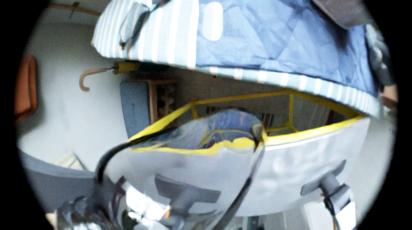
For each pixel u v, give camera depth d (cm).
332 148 15.1
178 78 110.3
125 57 18.9
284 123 97.6
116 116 77.3
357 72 6.7
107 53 19.7
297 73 12.3
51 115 19.2
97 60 49.3
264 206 25.2
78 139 40.2
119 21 16.3
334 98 11.3
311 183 18.0
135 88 67.8
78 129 40.9
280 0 9.1
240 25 12.4
